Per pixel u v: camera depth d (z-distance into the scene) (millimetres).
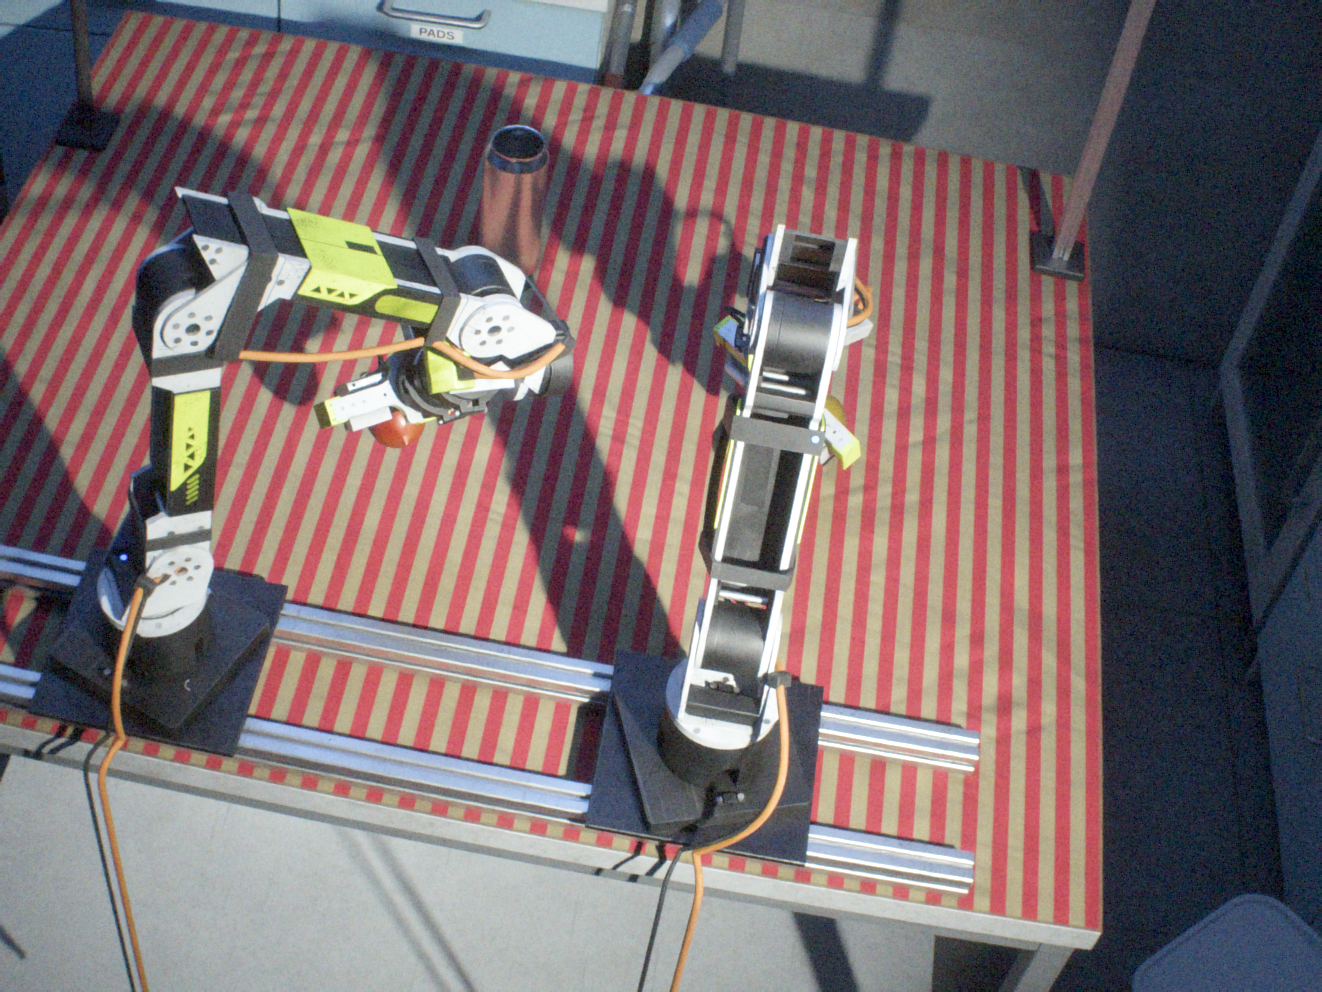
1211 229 3260
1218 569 3151
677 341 2045
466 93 2285
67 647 1625
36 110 2663
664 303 2082
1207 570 3147
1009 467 1985
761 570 1522
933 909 1630
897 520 1916
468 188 2169
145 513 1551
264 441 1879
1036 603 1867
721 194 2217
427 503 1854
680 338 2049
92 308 1971
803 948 2334
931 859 1628
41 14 2538
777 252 1460
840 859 1613
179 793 2362
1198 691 2974
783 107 3168
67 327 1948
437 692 1710
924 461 1975
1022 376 2079
